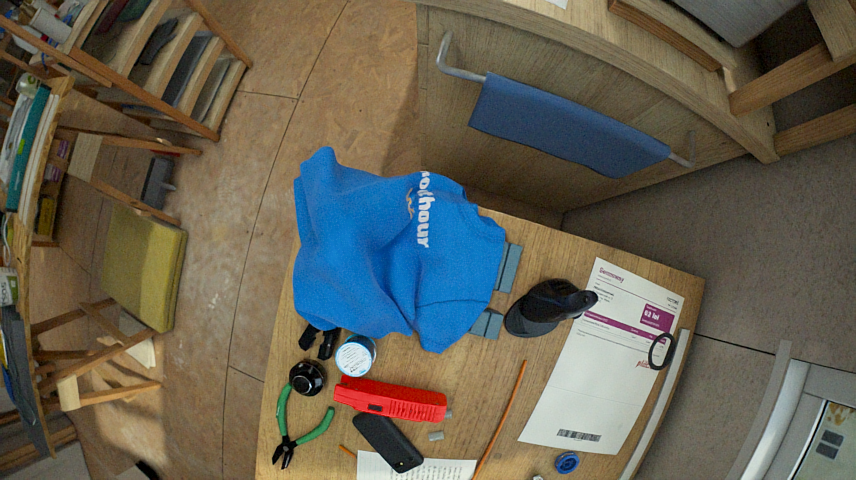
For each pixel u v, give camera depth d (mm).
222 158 1157
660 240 551
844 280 116
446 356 375
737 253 330
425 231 357
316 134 1165
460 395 371
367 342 362
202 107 1070
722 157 361
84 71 405
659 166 500
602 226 828
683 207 493
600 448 362
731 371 276
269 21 1214
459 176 1058
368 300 308
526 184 922
